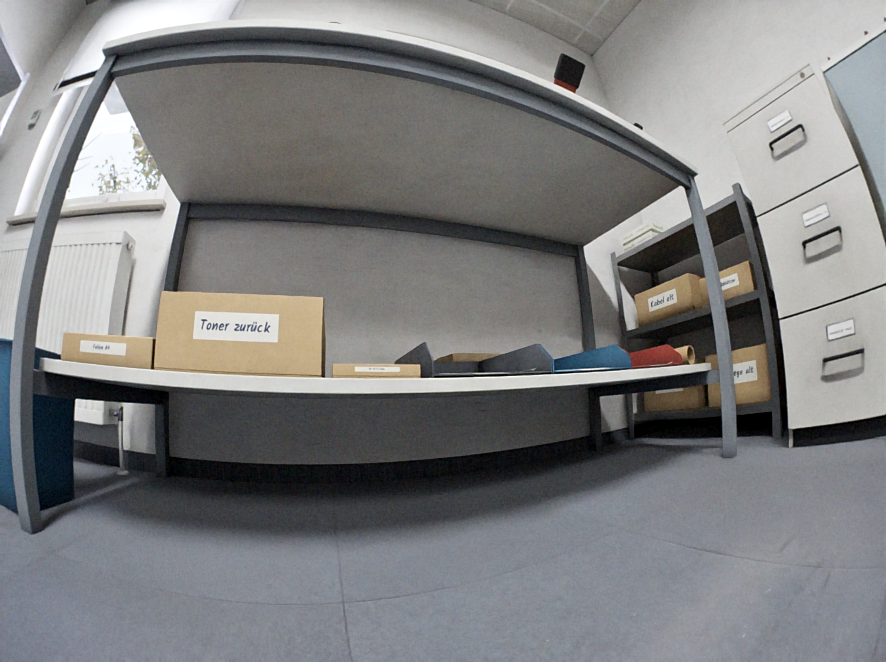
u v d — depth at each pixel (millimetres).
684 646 191
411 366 568
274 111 689
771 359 838
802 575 180
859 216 399
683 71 1429
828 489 311
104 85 350
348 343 1151
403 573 450
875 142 334
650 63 1658
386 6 1535
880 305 352
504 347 1363
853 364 440
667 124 1624
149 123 581
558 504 736
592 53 2155
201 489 763
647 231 1481
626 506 634
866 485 227
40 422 303
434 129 827
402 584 415
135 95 481
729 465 702
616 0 1647
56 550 196
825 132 457
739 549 312
